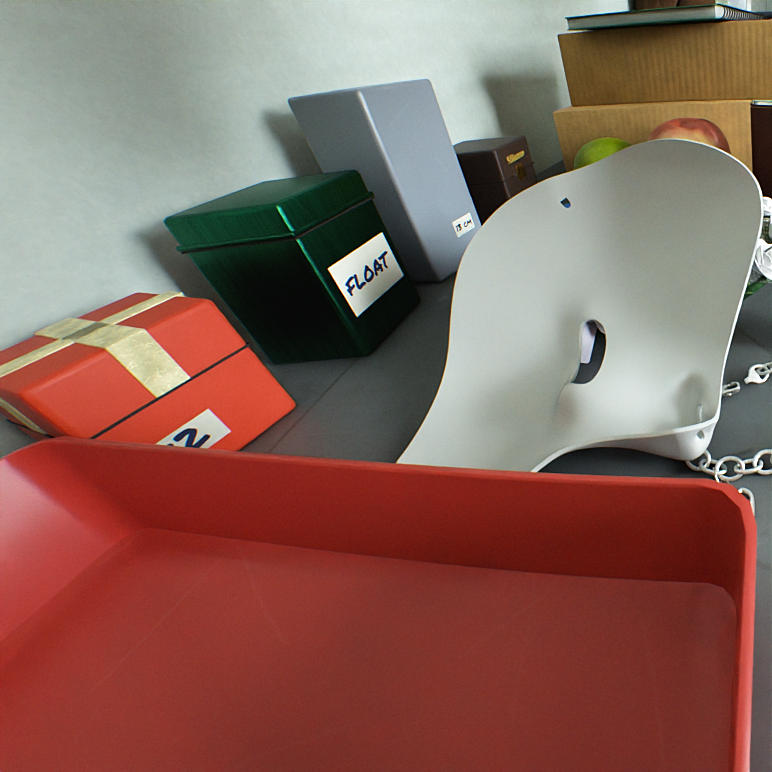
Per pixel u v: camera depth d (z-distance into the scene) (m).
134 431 0.128
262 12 0.227
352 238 0.211
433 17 0.366
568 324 0.194
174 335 0.139
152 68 0.179
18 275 0.140
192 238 0.168
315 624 0.106
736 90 0.405
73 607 0.104
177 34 0.188
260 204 0.169
